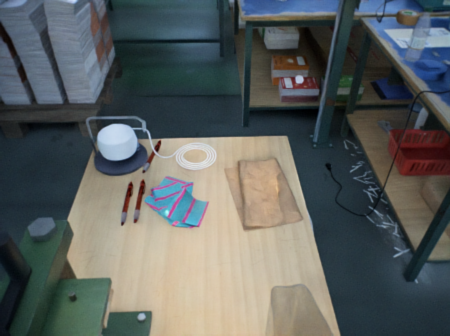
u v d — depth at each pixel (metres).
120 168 0.968
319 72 2.830
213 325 0.669
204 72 3.197
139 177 0.957
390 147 2.079
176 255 0.780
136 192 0.916
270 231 0.829
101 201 0.893
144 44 3.616
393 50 1.751
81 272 0.748
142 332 0.646
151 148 1.046
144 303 0.699
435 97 1.437
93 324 0.450
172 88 2.991
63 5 2.139
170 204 0.850
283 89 2.442
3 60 2.329
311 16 2.089
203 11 4.306
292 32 2.897
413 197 1.854
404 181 1.940
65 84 2.460
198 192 0.918
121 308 0.692
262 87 2.655
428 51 1.746
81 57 2.340
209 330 0.662
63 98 2.552
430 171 1.947
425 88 1.488
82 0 2.241
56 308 0.465
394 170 2.003
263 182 0.930
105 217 0.856
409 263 1.668
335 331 0.662
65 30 2.231
